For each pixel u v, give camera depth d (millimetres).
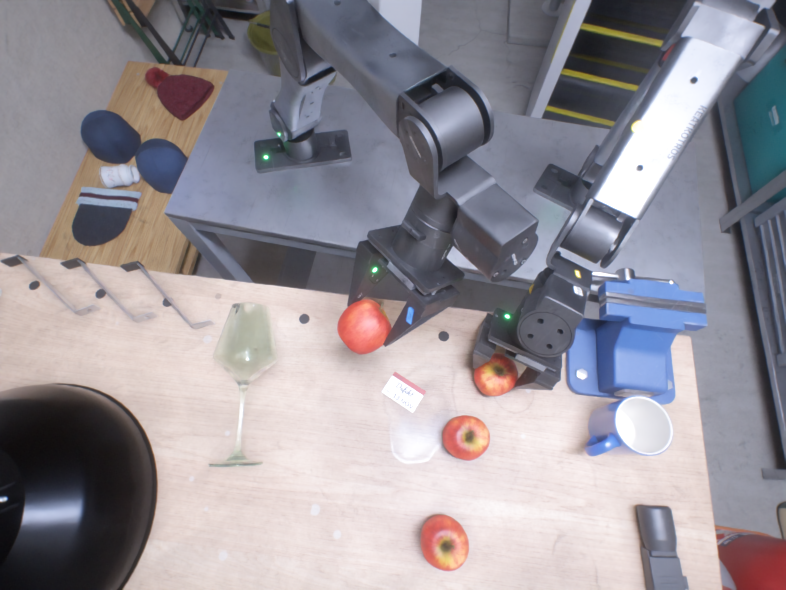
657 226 817
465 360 714
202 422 673
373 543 616
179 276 763
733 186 1910
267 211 818
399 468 652
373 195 834
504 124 903
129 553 584
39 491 528
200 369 704
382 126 897
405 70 367
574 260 789
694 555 615
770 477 1442
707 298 1712
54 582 515
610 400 694
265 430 670
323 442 665
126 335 723
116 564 568
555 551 615
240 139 880
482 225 374
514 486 645
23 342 716
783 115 1639
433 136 343
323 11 405
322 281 1371
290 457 656
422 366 710
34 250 1533
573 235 476
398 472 650
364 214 819
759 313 1578
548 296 444
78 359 707
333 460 655
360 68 381
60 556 520
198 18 2057
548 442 669
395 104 361
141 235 1566
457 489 643
